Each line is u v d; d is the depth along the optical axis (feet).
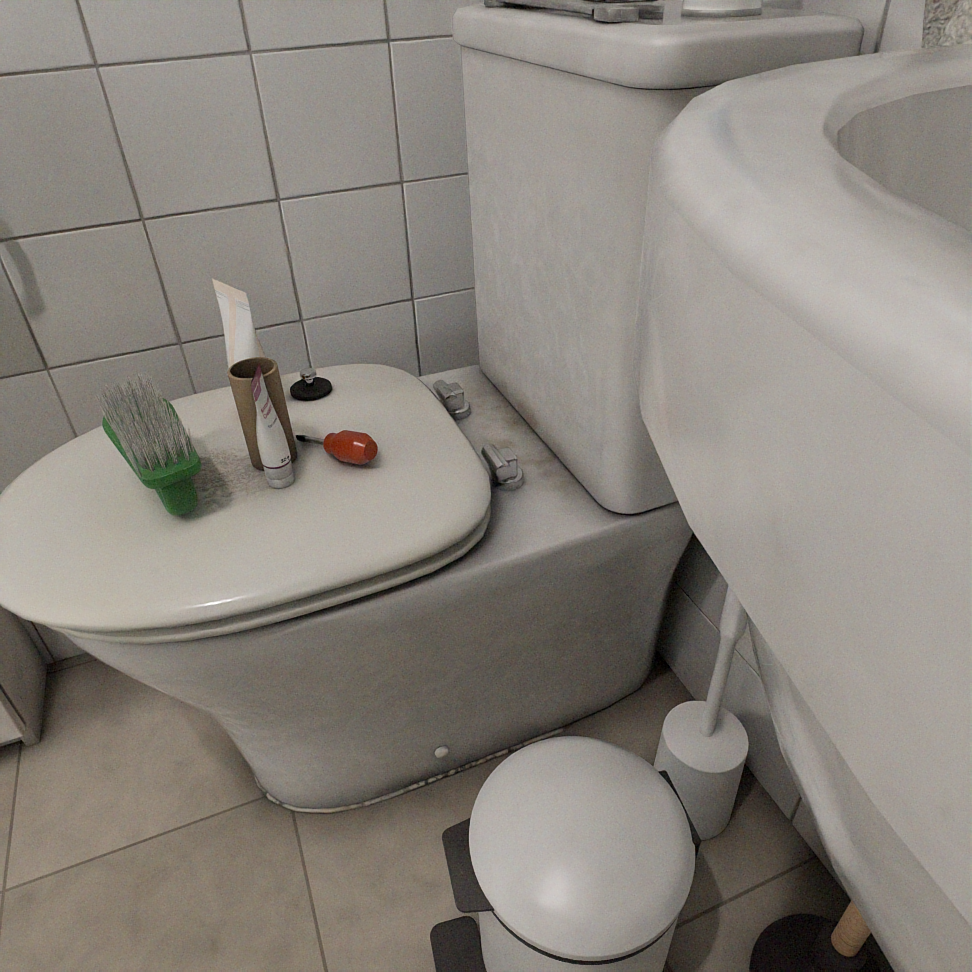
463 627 2.337
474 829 2.031
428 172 3.028
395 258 3.176
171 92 2.540
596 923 1.792
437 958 2.385
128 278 2.814
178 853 2.840
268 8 2.514
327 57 2.663
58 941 2.594
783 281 0.261
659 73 1.523
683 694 3.358
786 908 2.601
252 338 2.340
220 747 3.217
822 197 0.308
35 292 2.717
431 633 2.278
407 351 3.444
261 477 2.250
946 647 0.200
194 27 2.465
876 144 0.547
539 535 2.238
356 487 2.194
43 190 2.553
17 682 3.196
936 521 0.197
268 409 2.063
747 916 2.585
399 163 2.971
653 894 1.839
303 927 2.609
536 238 2.235
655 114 1.593
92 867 2.806
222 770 3.126
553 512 2.325
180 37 2.465
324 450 2.358
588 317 2.055
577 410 2.283
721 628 2.318
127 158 2.598
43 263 2.676
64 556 1.994
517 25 1.960
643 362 0.441
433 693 2.662
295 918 2.634
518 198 2.280
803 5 1.857
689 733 2.658
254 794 3.032
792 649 0.281
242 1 2.478
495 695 2.854
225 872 2.775
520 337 2.564
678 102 1.575
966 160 0.625
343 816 2.942
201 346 3.064
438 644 2.368
